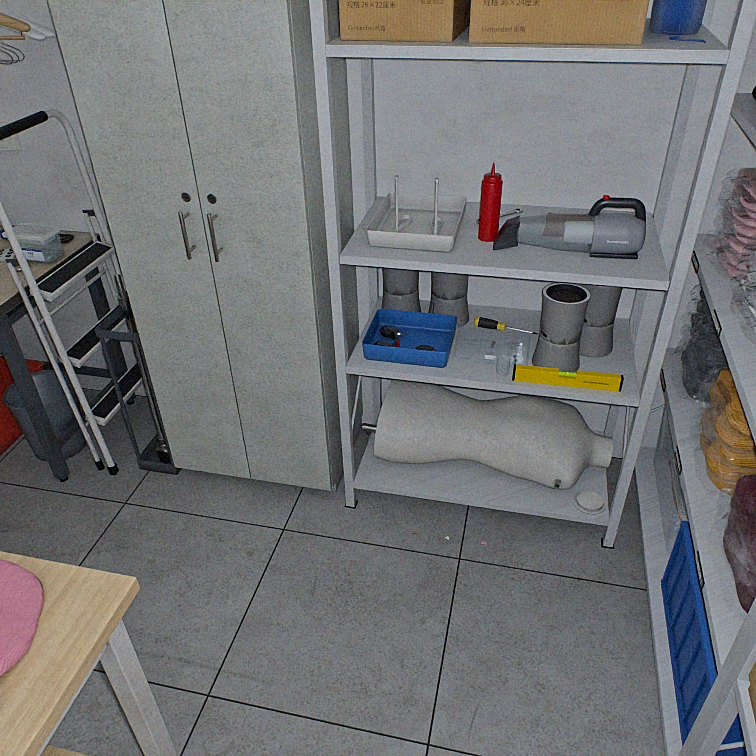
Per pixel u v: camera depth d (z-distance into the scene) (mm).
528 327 2154
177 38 1557
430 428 2213
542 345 1920
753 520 1320
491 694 1782
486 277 2219
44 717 891
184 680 1835
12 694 919
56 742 1706
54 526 2308
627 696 1769
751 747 1080
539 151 1951
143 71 1621
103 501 2400
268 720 1739
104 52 1616
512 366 1976
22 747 860
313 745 1685
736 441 1525
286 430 2207
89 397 2917
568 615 1973
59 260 2277
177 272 1941
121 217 1876
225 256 1872
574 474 2122
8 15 1941
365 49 1477
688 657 1607
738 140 1816
